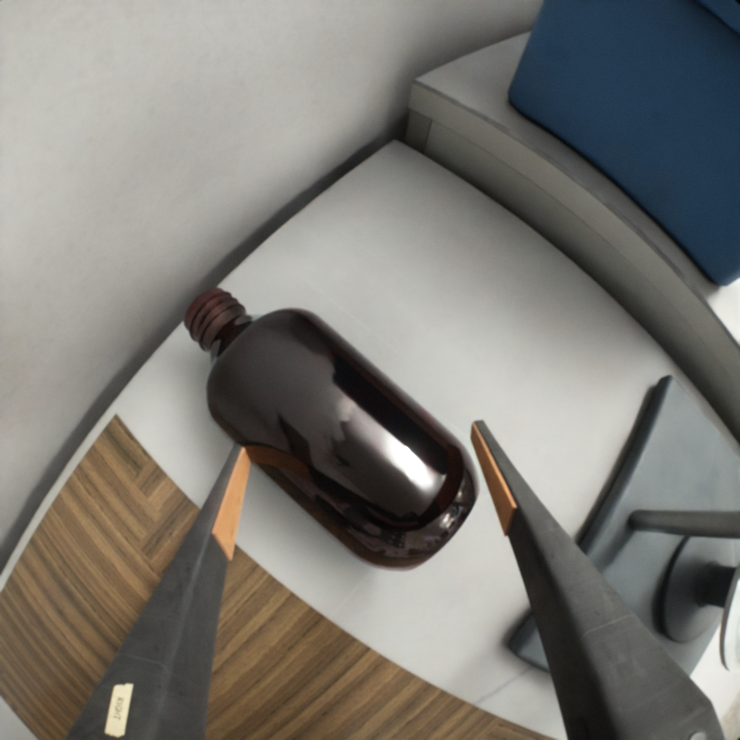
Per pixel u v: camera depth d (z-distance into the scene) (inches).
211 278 8.27
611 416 7.47
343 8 4.75
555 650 2.41
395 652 5.90
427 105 7.99
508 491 3.83
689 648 5.18
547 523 3.28
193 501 6.47
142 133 4.07
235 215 7.41
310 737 5.13
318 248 8.08
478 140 7.98
